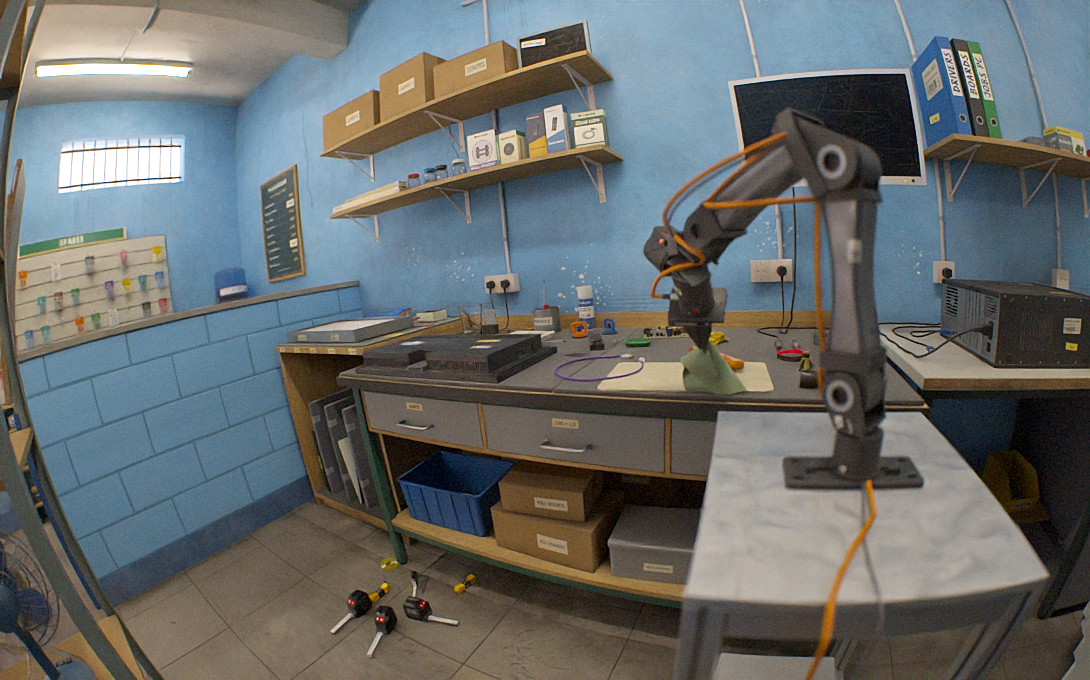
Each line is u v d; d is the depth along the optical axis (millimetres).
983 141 691
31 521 236
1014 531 241
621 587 1063
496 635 1152
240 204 2909
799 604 283
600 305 1717
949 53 663
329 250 2422
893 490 393
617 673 966
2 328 352
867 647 807
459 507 1352
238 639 1018
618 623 1160
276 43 1727
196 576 1300
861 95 764
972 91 663
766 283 1403
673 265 674
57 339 1623
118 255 2033
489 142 1581
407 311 2119
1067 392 488
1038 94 635
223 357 1624
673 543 1032
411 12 1786
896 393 665
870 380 406
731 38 1220
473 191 1864
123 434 1169
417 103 1585
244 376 1724
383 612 1163
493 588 1377
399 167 2031
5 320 358
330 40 1913
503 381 1068
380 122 1752
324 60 2144
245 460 1706
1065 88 538
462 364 1111
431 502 1404
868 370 395
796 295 1361
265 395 1825
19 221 812
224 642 987
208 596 1197
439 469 1659
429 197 1918
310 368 1958
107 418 1107
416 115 1635
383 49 1918
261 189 2681
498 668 1018
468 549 1305
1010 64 679
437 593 1356
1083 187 621
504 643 1117
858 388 403
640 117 1461
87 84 1352
